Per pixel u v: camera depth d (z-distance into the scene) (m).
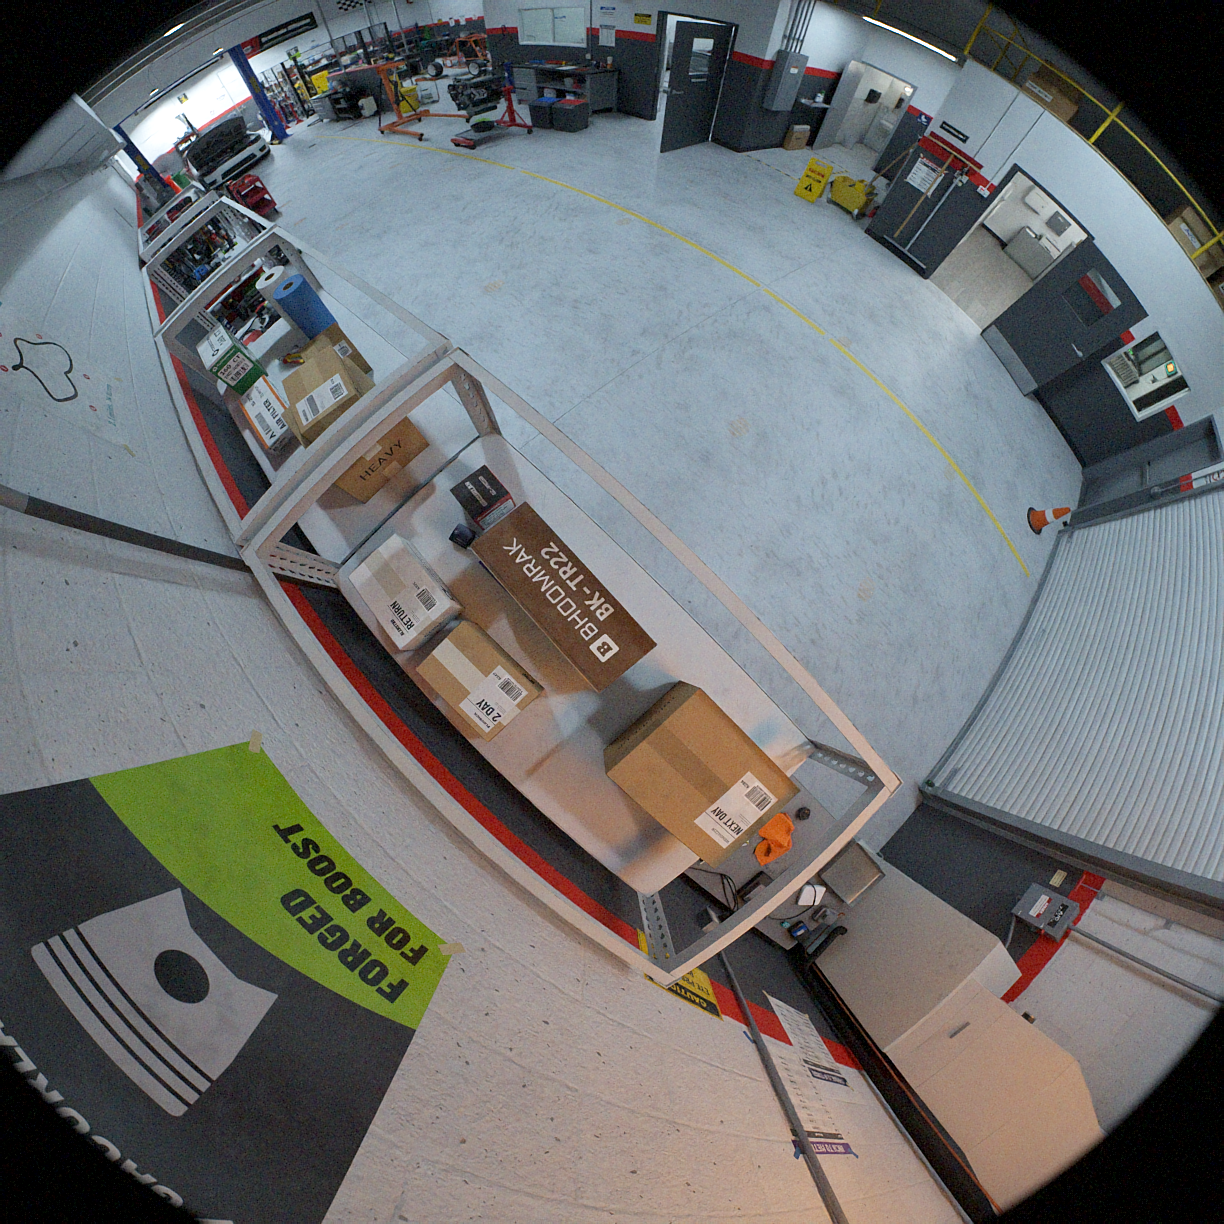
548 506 1.035
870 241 2.895
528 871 0.673
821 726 2.433
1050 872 1.046
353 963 0.310
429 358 0.717
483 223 2.831
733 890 1.485
